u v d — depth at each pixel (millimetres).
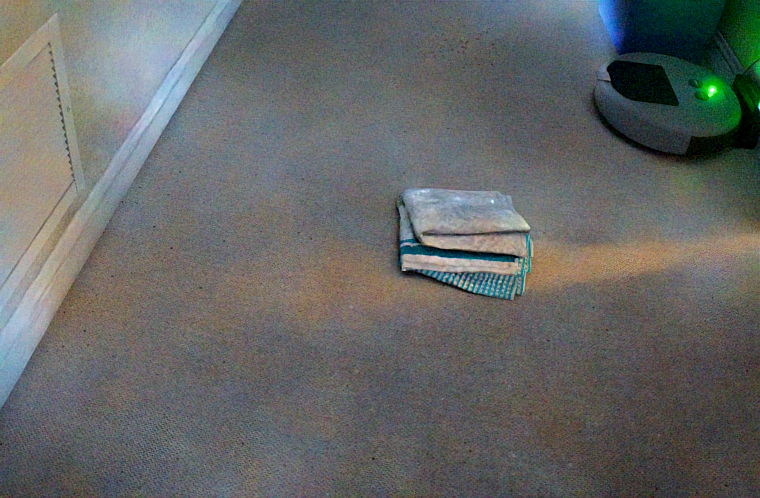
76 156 1075
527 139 1439
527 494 797
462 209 1157
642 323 1025
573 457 837
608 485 799
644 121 1367
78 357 968
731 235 1186
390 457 849
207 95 1554
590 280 1107
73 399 907
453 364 973
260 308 1060
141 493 797
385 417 900
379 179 1326
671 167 1360
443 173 1343
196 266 1130
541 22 1894
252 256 1153
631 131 1397
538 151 1404
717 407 884
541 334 1016
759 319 1016
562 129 1470
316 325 1034
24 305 949
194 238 1184
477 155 1392
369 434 878
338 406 915
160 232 1194
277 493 805
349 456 850
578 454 841
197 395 925
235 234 1195
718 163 1370
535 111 1527
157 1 1353
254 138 1427
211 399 920
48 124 979
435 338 1014
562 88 1609
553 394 924
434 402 919
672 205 1261
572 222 1226
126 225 1205
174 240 1179
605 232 1203
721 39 1678
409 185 1312
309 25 1841
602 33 1851
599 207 1260
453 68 1674
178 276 1110
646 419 879
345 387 941
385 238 1194
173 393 926
